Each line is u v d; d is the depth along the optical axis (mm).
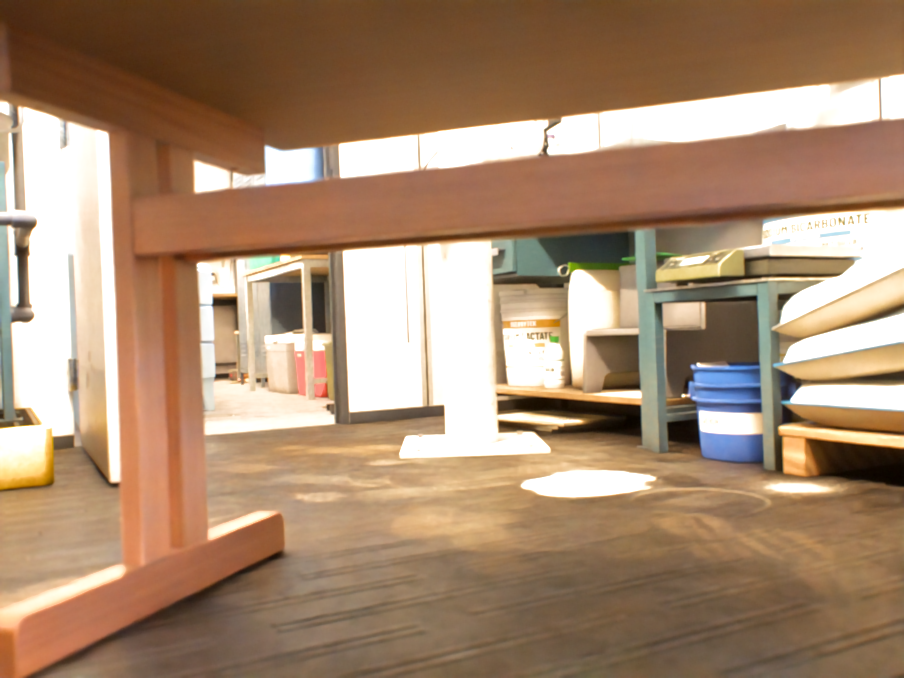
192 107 1174
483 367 2489
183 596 1120
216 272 8341
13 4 836
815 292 1860
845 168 796
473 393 2479
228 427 3413
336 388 3411
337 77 1096
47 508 1818
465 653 900
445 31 945
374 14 889
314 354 5013
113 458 2053
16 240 2503
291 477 2101
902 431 1694
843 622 957
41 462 2105
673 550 1285
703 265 2054
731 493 1705
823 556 1227
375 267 3449
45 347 2878
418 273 3536
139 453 1055
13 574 1293
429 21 914
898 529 1371
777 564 1193
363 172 3431
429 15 897
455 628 977
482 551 1318
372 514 1624
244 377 7249
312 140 1435
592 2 879
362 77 1100
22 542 1506
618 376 2913
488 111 1290
